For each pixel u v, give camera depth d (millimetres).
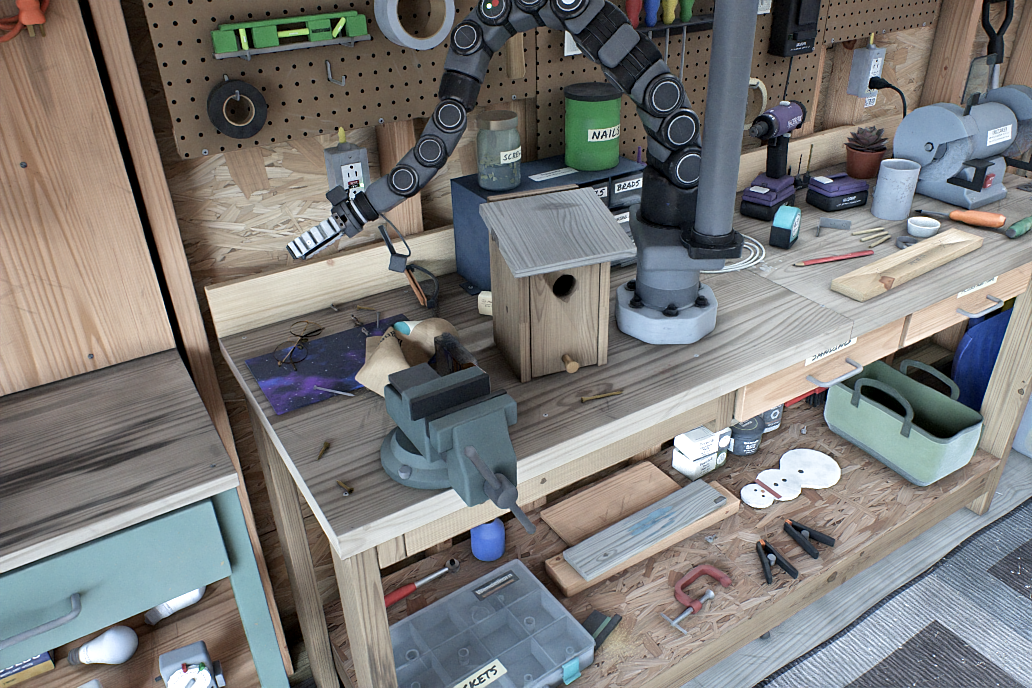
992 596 1928
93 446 1065
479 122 1296
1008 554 2042
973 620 1868
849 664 1774
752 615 1672
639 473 2026
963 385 2511
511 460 895
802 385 1362
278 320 1349
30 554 911
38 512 956
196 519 1004
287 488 1420
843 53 1941
